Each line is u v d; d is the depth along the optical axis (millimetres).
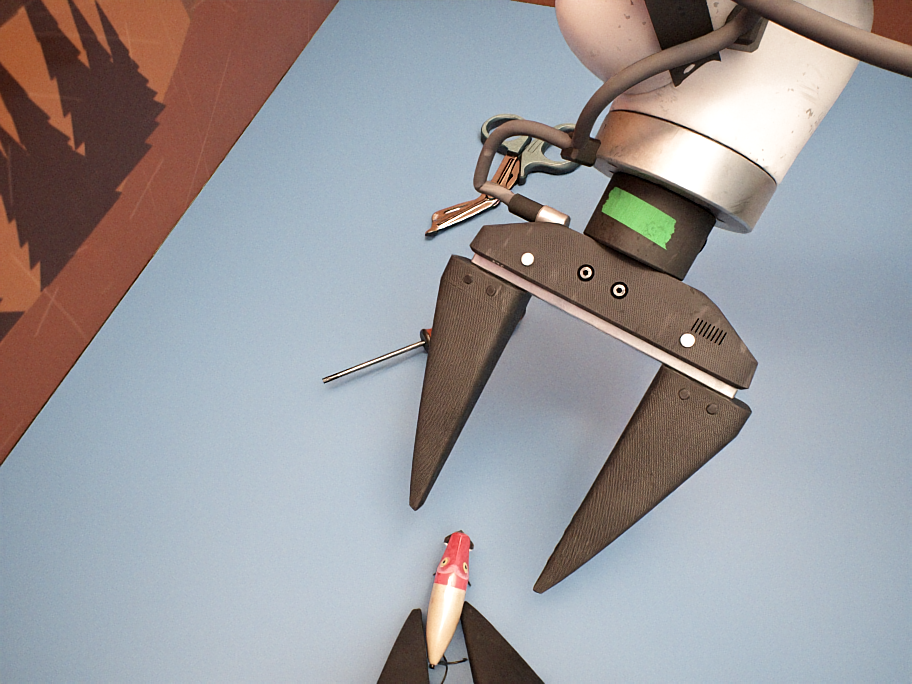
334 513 370
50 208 376
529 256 278
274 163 540
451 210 505
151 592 344
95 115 393
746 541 364
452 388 304
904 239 500
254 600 343
